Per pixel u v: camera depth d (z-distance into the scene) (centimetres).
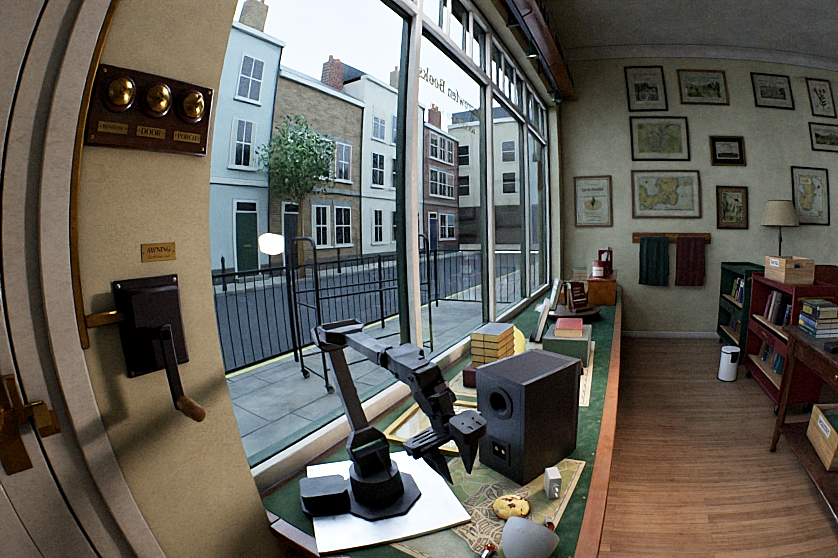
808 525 92.5
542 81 337.2
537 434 86.2
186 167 49.5
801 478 125.2
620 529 125.7
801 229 343.2
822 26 237.7
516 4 219.1
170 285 44.6
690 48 363.7
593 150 421.2
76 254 29.1
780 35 285.6
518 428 83.9
